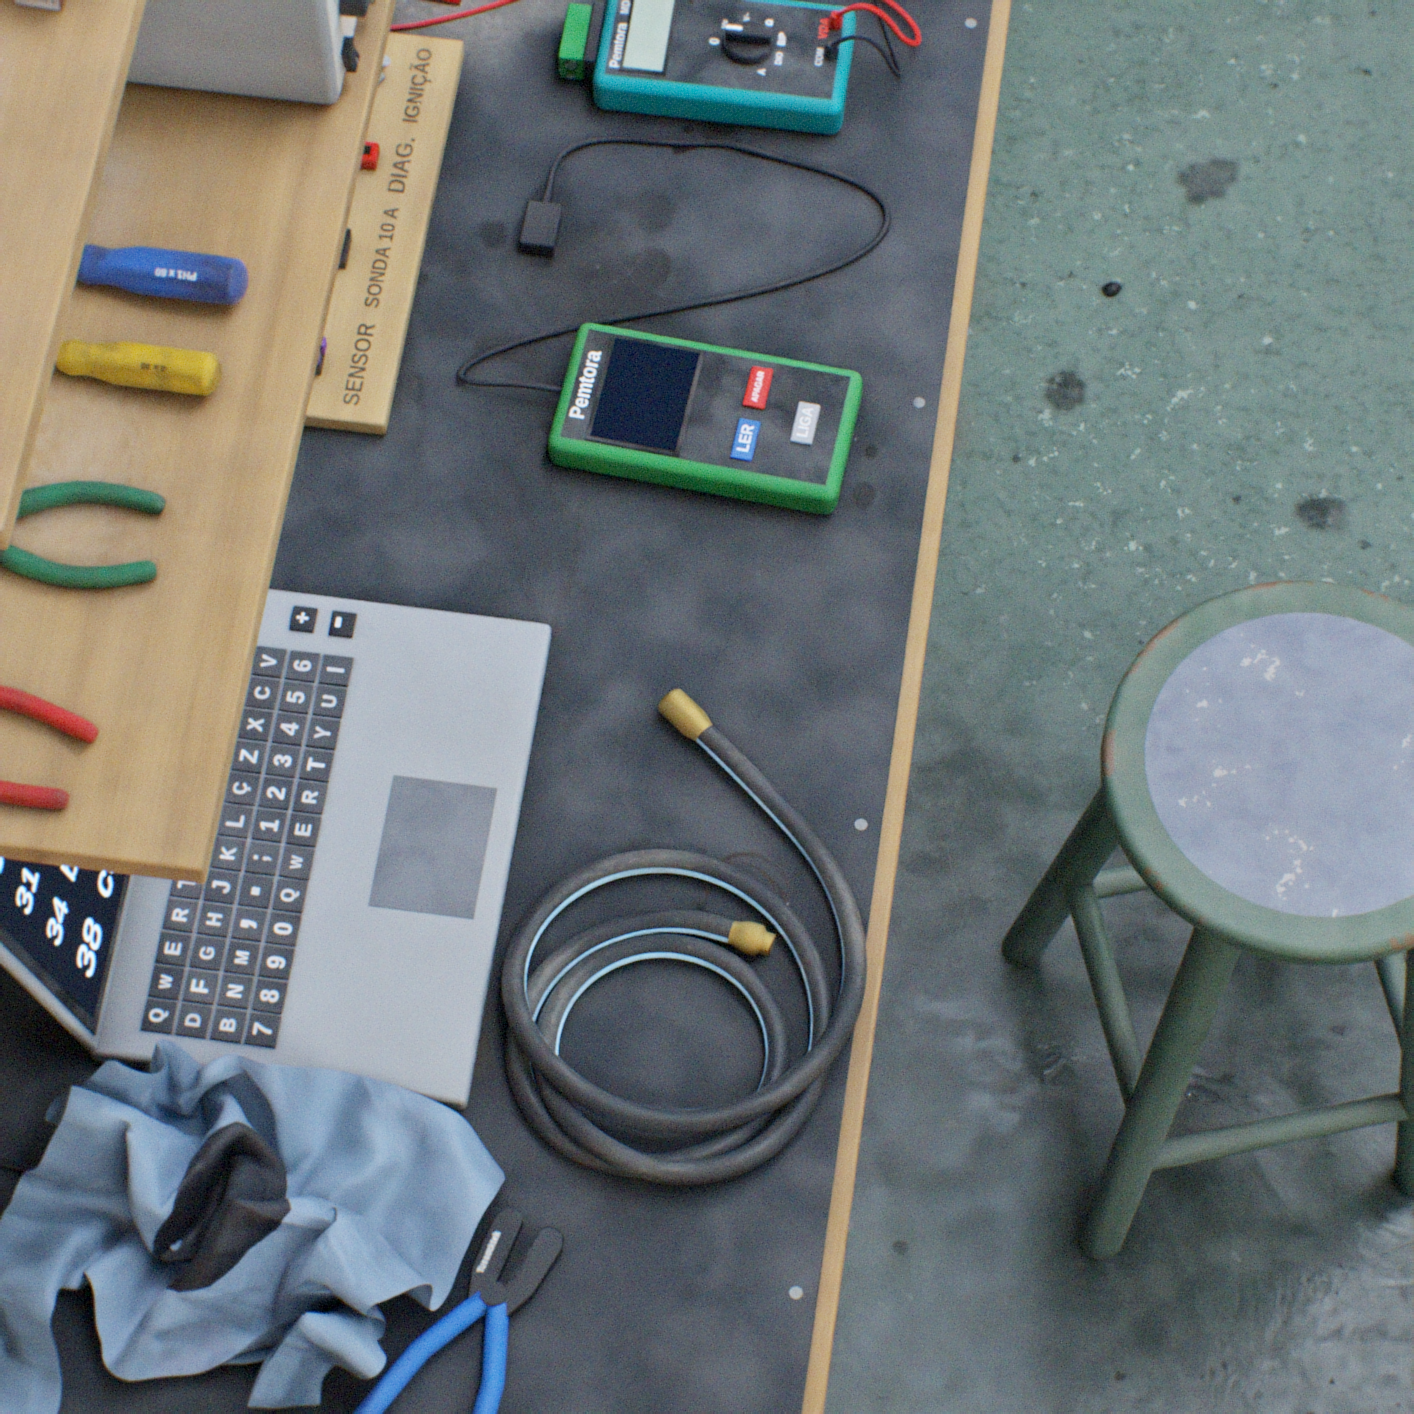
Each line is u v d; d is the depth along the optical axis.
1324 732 2.892
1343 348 3.728
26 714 2.140
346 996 2.476
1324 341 3.731
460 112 2.783
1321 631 2.926
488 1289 2.398
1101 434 3.686
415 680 2.571
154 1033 2.465
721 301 2.714
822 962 2.495
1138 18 3.889
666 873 2.533
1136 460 3.674
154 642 2.165
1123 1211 3.262
